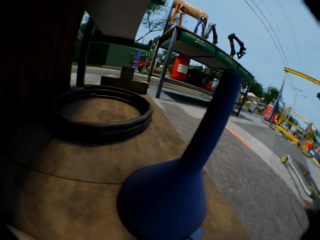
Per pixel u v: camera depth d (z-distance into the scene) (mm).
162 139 324
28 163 99
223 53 1122
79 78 586
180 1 1118
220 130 81
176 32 900
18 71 117
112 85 692
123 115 400
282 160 525
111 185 152
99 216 97
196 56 1457
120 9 198
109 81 674
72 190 114
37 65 201
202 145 88
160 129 377
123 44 577
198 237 89
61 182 115
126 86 723
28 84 182
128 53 2384
